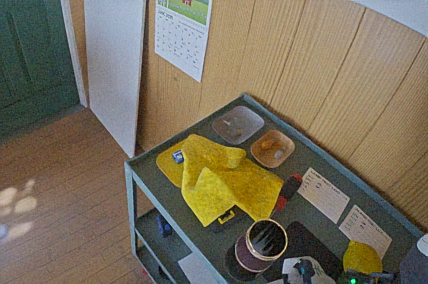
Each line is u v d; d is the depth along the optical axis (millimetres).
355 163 491
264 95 697
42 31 1556
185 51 934
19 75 1625
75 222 1294
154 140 1493
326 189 479
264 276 366
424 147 325
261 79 687
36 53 1617
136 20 1075
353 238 379
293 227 427
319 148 549
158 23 1009
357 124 465
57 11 1530
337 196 460
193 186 506
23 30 1481
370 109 427
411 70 323
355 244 336
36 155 1661
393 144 392
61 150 1689
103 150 1676
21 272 1075
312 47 512
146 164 586
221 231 447
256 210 443
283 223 440
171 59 1031
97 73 1643
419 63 304
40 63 1673
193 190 480
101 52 1489
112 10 1222
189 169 528
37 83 1744
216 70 840
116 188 1452
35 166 1591
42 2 1456
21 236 1226
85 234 1240
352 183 478
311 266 337
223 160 561
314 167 531
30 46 1566
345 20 418
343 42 440
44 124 1882
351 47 427
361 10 379
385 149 412
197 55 885
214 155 566
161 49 1064
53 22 1556
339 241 385
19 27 1456
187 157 552
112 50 1359
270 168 546
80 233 1244
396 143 385
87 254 1156
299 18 514
